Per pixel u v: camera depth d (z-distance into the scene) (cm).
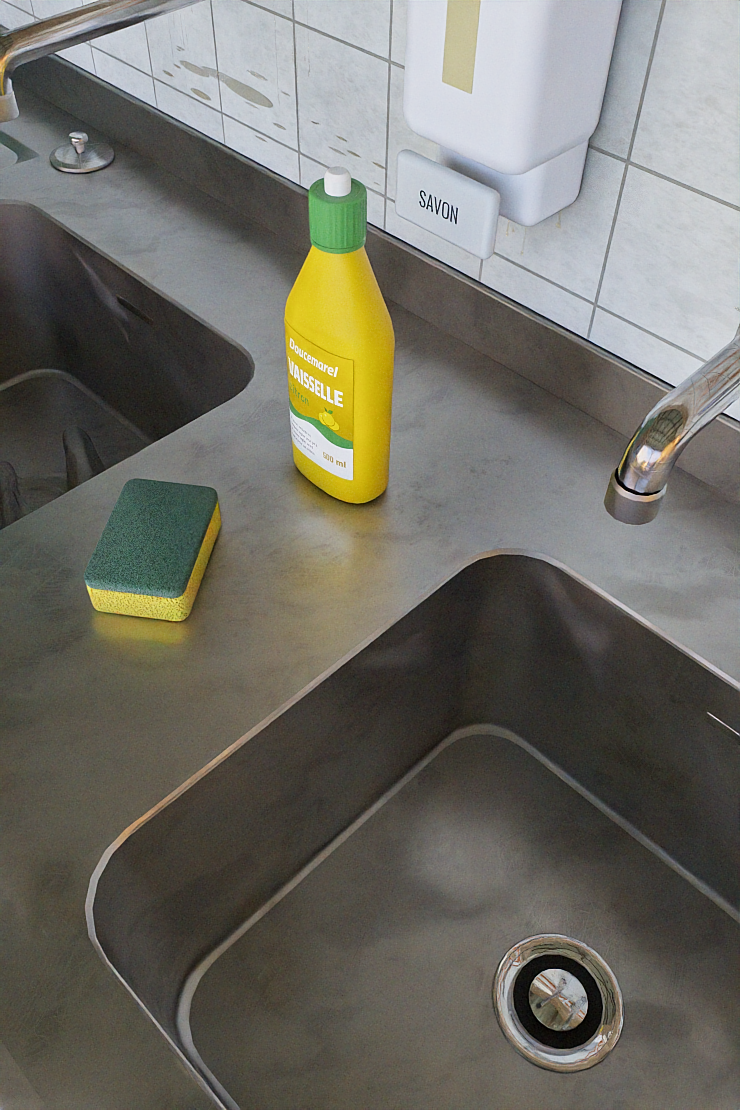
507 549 66.1
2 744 55.0
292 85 80.5
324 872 71.2
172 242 91.4
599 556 65.7
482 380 78.4
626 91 59.1
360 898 69.9
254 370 78.6
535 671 73.2
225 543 65.8
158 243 91.2
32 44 61.9
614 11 55.0
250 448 72.2
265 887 68.2
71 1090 43.3
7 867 50.2
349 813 72.5
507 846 72.9
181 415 94.6
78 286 96.9
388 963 66.9
